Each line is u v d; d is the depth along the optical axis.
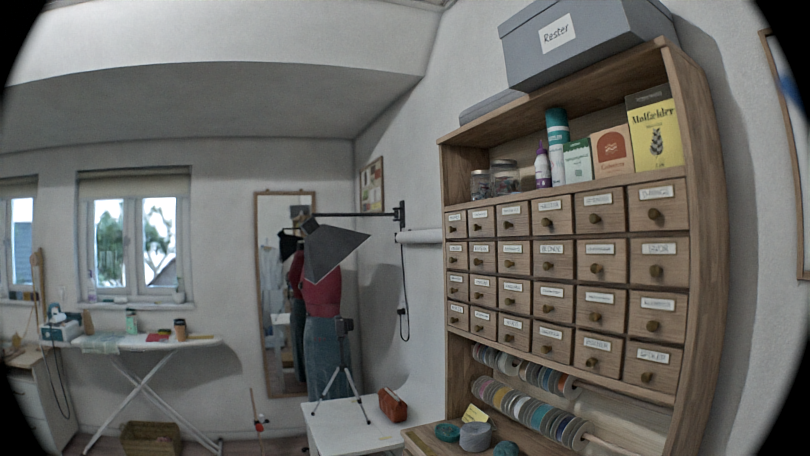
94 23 0.950
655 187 0.490
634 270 0.534
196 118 1.948
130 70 1.190
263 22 1.275
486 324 0.939
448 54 1.456
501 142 1.127
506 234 0.865
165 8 1.068
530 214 0.794
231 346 2.364
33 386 1.311
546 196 0.736
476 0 1.230
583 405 0.813
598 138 0.643
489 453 0.887
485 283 0.943
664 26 0.507
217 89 1.595
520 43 0.678
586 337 0.627
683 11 0.511
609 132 0.615
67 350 1.818
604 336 0.588
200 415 2.223
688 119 0.423
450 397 1.128
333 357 2.079
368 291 2.511
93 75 1.118
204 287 2.316
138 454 1.681
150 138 2.164
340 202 2.718
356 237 1.696
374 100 1.972
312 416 1.478
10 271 1.687
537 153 0.811
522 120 0.895
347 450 1.194
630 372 0.523
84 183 1.985
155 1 1.028
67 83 1.090
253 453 2.146
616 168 0.607
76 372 1.831
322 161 2.675
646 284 0.509
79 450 1.521
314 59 1.458
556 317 0.708
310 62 1.461
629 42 0.473
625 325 0.551
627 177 0.543
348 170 2.748
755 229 0.439
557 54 0.590
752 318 0.434
